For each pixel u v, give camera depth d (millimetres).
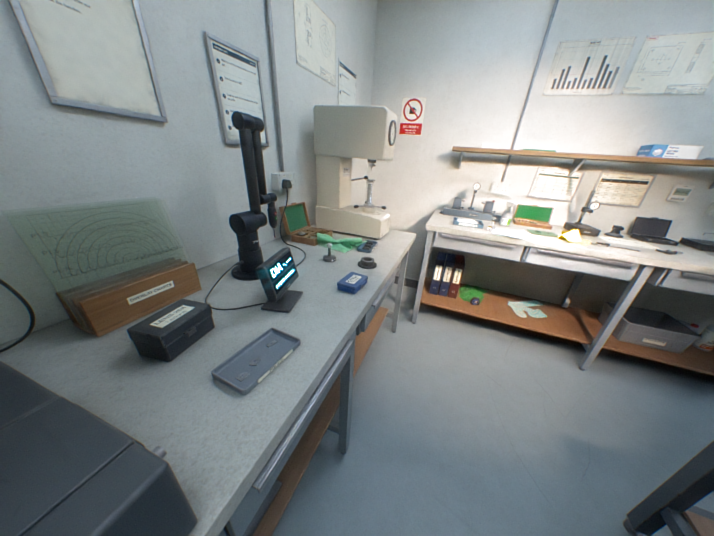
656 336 1680
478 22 1702
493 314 1966
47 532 194
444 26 1770
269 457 408
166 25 696
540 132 1813
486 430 1291
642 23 1465
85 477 226
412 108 2033
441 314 2255
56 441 250
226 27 851
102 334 583
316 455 1124
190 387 476
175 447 381
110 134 634
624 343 1751
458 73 1844
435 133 2047
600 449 1249
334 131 1266
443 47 1817
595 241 1597
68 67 545
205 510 319
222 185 960
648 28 1464
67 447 246
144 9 647
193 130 819
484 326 2135
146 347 518
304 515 937
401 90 2013
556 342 2009
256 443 394
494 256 1623
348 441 1118
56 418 270
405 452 1163
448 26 1763
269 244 1233
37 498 211
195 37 769
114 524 205
